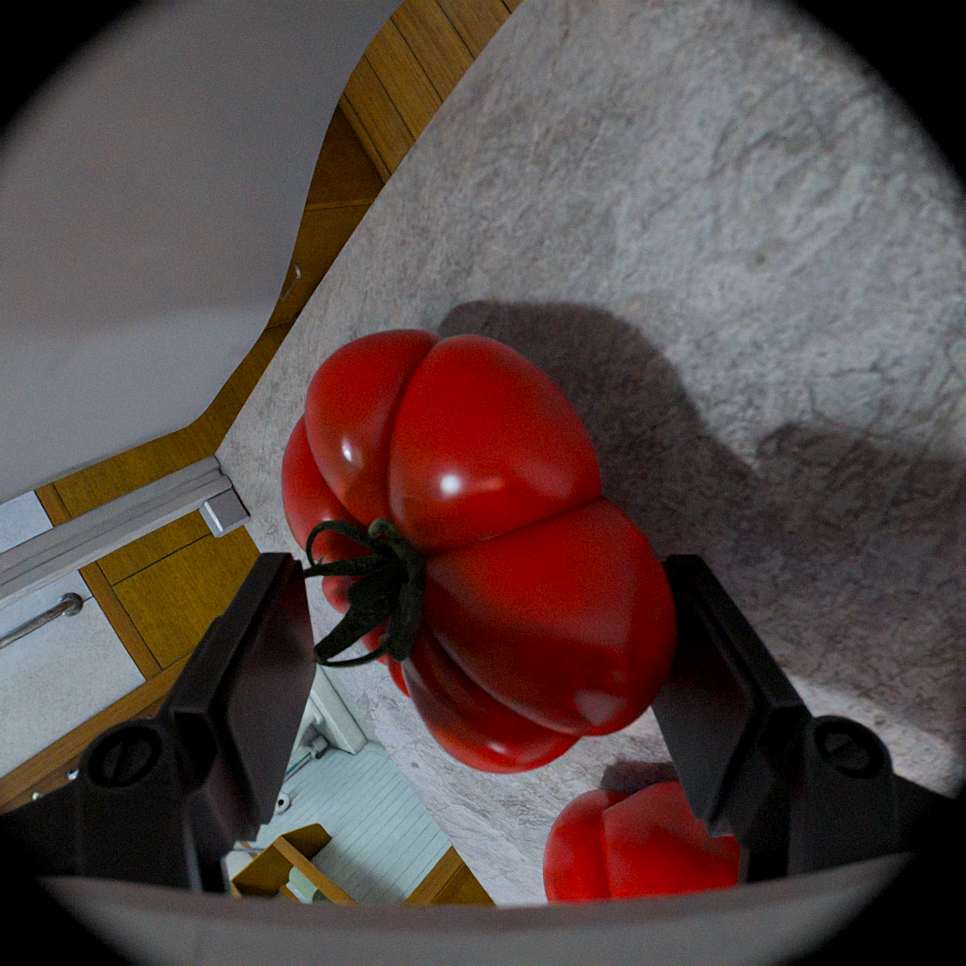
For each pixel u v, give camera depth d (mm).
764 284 78
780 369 82
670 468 104
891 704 92
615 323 98
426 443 81
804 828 50
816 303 75
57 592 1123
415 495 84
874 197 63
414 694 94
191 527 1357
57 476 225
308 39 94
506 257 107
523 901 274
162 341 149
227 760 67
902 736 92
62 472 221
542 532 77
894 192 61
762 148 70
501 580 76
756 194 73
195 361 177
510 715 87
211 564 1365
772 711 64
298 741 3083
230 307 156
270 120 110
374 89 1138
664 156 79
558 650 71
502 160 98
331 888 1804
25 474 187
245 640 75
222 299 150
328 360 98
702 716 79
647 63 74
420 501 83
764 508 94
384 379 90
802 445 85
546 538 76
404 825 2288
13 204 83
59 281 105
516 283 108
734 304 83
